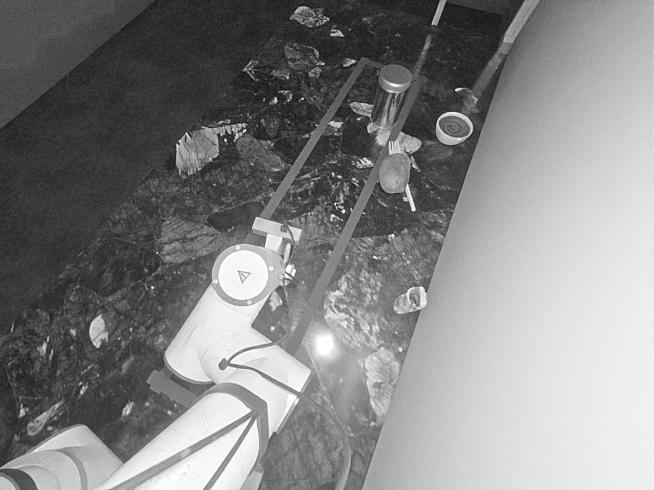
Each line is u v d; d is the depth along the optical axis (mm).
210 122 813
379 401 530
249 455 219
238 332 347
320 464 491
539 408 205
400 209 700
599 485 150
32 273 1347
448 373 360
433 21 981
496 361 276
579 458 165
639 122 235
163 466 124
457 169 751
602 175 249
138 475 115
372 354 563
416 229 677
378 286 619
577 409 178
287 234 497
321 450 499
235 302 334
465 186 699
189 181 729
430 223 684
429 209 700
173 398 529
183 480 165
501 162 520
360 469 488
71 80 1888
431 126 813
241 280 336
